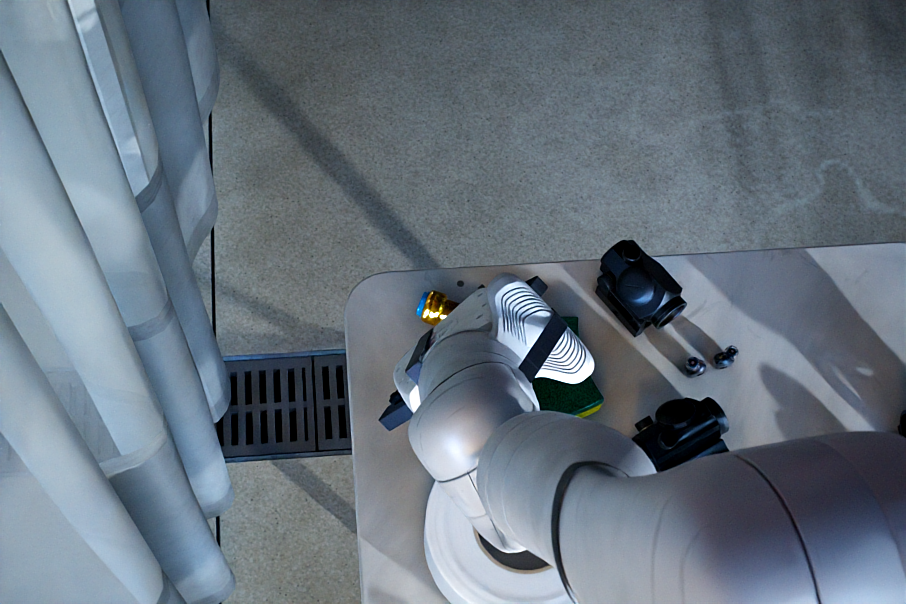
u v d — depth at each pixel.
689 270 1.223
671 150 2.135
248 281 2.010
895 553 0.421
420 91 2.159
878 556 0.420
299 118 2.129
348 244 2.043
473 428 0.722
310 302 2.001
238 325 1.981
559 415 0.661
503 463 0.645
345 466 1.901
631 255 1.139
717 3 2.255
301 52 2.179
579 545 0.507
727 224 2.085
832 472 0.437
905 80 2.208
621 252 1.149
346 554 1.850
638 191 2.102
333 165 2.097
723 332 1.200
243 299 1.998
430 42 2.198
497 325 0.902
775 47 2.224
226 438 1.911
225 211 2.056
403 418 1.014
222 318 1.984
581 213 2.082
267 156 2.099
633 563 0.446
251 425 2.087
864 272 1.230
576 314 1.201
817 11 2.257
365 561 1.103
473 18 2.221
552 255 2.050
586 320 1.199
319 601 1.822
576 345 0.908
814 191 2.115
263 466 1.896
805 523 0.421
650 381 1.178
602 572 0.479
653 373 1.181
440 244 2.049
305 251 2.035
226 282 2.008
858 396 1.180
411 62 2.181
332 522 1.867
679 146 2.138
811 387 1.182
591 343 1.190
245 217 2.054
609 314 1.202
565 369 0.911
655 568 0.431
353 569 1.842
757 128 2.158
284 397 1.940
